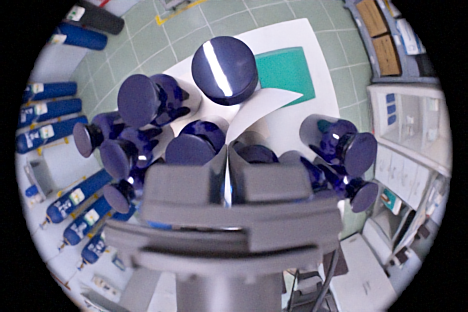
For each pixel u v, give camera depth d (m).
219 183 0.069
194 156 0.199
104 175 1.394
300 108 0.352
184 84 0.254
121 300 0.844
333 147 0.233
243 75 0.157
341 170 0.275
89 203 1.207
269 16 0.883
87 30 0.606
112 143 0.199
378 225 1.283
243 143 0.282
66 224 0.785
